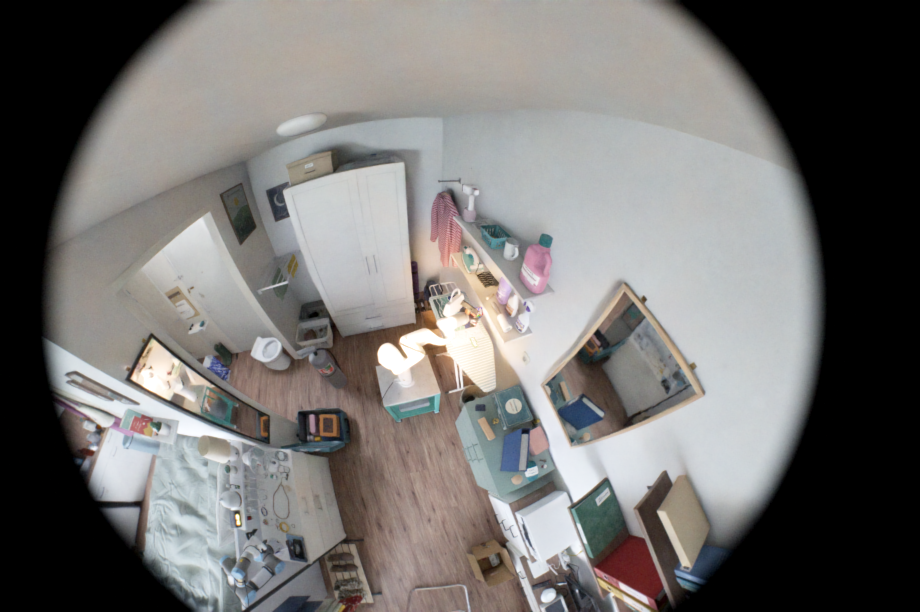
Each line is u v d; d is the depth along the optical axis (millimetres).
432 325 2613
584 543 273
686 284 259
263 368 2163
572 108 384
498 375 1734
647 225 353
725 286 141
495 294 1376
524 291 902
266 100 227
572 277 771
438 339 1132
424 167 1912
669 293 322
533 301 1103
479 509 1196
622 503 337
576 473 702
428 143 1710
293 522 581
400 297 2368
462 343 1581
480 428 1174
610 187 440
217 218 911
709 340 189
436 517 1154
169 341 450
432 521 1120
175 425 427
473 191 1204
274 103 269
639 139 248
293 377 2144
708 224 157
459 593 493
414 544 922
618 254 503
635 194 356
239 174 1091
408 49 177
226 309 1719
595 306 663
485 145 1082
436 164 1915
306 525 618
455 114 1208
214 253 1234
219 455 512
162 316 1199
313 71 186
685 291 265
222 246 1038
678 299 291
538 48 122
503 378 1642
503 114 777
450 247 1910
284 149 1253
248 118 277
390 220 1686
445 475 1489
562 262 813
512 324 1200
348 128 1361
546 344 1036
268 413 1250
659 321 367
